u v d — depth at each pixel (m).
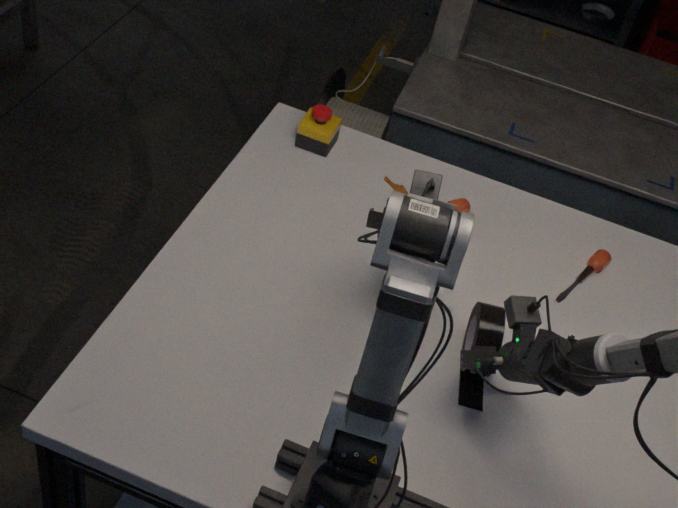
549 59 2.082
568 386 1.060
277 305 1.374
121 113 2.952
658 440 1.311
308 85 3.281
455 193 1.665
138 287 1.350
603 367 0.988
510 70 2.020
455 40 1.957
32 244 2.445
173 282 1.370
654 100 2.026
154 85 3.105
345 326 1.367
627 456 1.278
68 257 2.433
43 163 2.699
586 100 1.972
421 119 1.817
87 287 2.366
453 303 1.446
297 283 1.416
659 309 1.526
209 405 1.214
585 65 2.091
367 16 3.753
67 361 2.178
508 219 1.635
